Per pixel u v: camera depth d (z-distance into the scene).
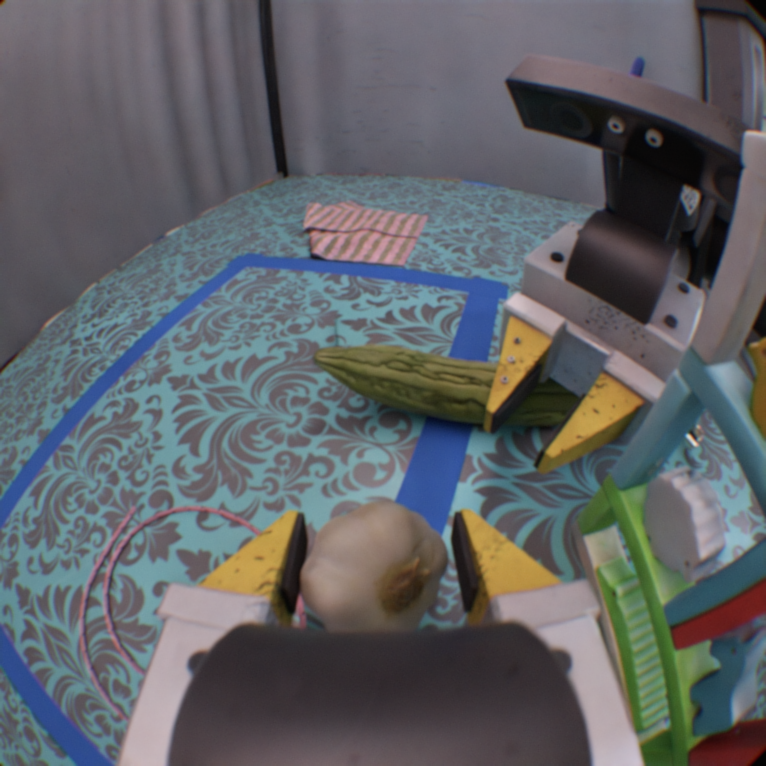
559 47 0.375
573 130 0.102
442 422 0.213
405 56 0.499
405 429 0.211
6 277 0.270
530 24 0.361
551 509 0.166
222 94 0.518
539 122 0.113
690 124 0.058
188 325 0.307
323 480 0.189
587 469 0.181
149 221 0.500
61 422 0.223
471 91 0.521
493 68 0.466
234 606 0.066
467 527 0.100
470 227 0.445
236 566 0.083
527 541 0.155
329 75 0.575
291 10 0.457
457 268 0.355
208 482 0.188
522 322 0.139
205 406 0.231
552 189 0.591
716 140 0.053
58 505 0.168
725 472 0.159
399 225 0.434
